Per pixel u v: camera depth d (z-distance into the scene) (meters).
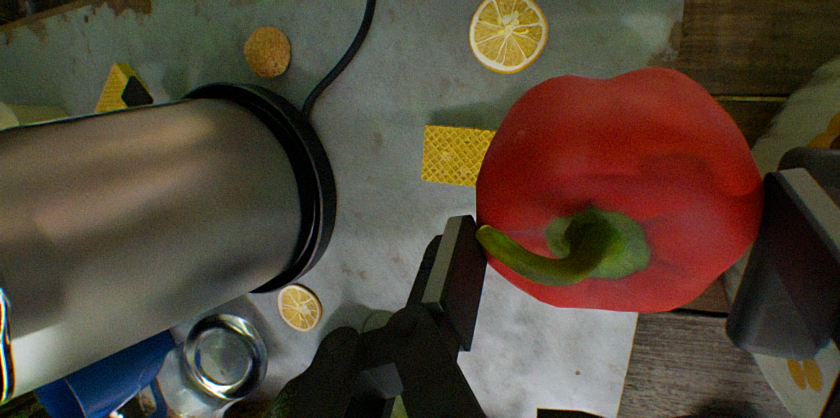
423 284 0.107
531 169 0.093
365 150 0.285
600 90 0.100
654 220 0.095
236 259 0.231
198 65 0.310
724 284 0.207
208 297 0.227
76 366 0.168
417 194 0.282
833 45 0.180
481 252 0.125
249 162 0.238
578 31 0.218
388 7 0.249
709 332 0.245
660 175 0.080
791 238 0.077
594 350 0.273
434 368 0.078
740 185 0.080
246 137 0.245
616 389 0.277
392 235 0.298
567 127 0.090
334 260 0.323
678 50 0.204
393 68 0.260
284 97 0.293
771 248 0.088
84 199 0.154
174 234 0.186
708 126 0.081
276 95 0.288
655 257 0.102
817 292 0.069
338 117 0.284
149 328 0.197
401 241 0.298
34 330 0.135
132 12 0.317
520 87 0.238
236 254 0.230
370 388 0.096
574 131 0.089
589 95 0.099
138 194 0.174
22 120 0.339
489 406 0.317
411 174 0.279
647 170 0.080
